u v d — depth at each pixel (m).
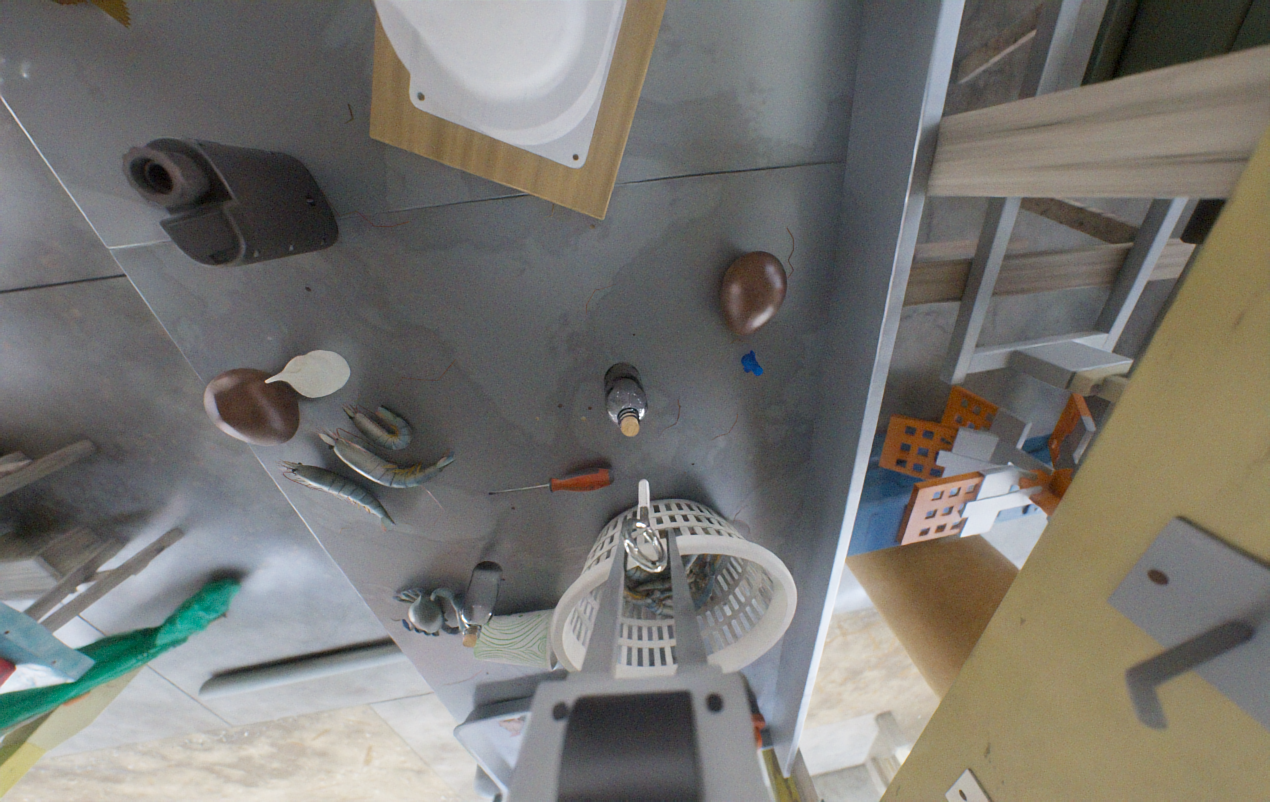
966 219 1.243
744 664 0.489
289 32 0.252
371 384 0.375
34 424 1.150
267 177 0.247
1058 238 1.318
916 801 0.357
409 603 0.515
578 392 0.409
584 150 0.293
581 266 0.350
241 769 2.245
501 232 0.328
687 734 0.101
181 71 0.253
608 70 0.271
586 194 0.311
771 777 1.097
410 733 2.282
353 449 0.388
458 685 0.636
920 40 0.243
